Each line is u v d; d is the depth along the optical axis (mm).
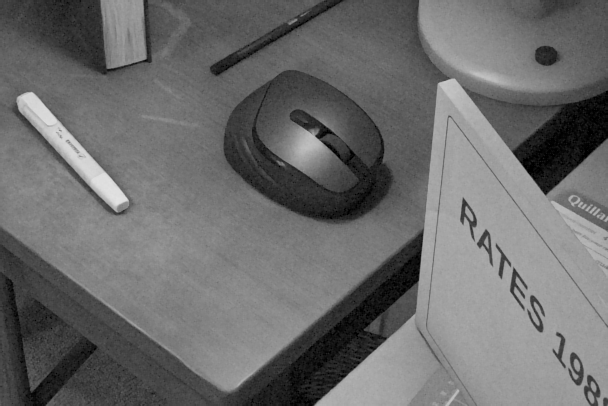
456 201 940
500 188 879
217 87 1190
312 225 1098
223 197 1115
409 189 1122
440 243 982
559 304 854
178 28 1235
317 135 1100
